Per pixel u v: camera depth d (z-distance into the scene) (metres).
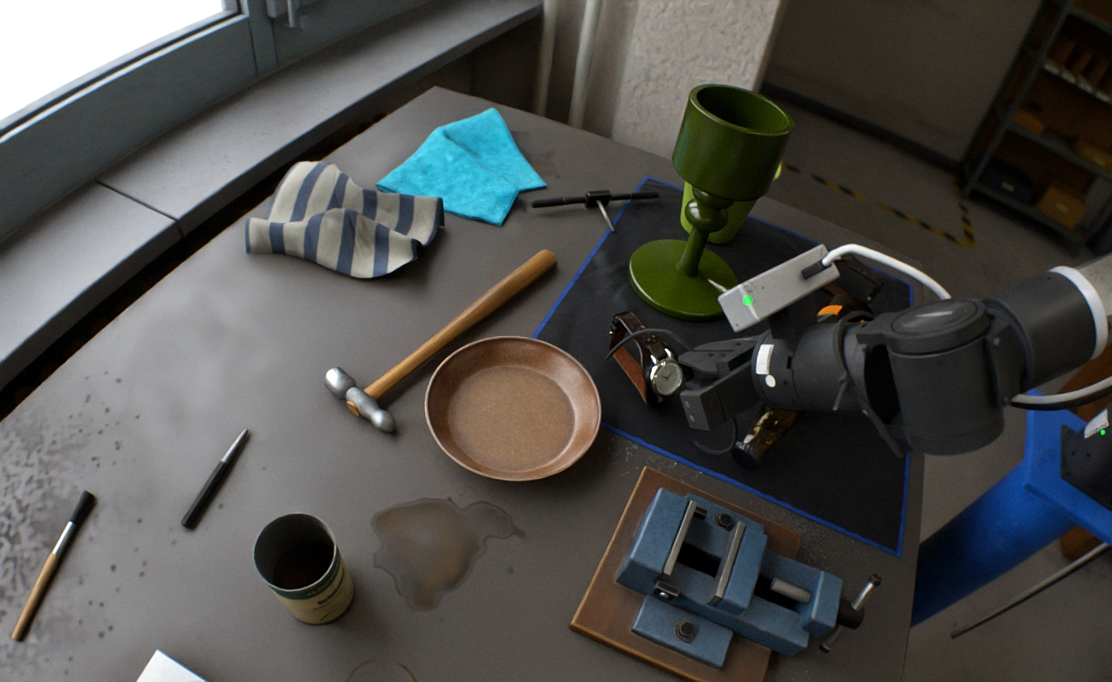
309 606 0.358
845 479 0.511
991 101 2.616
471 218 0.711
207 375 0.522
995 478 1.569
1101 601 1.284
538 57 1.319
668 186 0.803
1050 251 2.564
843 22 2.770
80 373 0.504
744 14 1.043
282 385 0.525
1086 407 1.554
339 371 0.516
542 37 1.278
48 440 0.452
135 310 0.565
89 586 0.376
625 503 0.481
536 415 0.525
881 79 2.866
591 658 0.395
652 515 0.408
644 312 0.630
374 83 0.877
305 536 0.391
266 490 0.455
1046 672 1.152
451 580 0.425
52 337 0.516
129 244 0.588
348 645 0.383
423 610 0.407
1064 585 1.323
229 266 0.621
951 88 2.693
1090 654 1.176
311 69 0.904
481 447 0.499
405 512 0.457
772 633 0.374
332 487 0.464
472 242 0.681
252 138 0.747
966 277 2.266
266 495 0.452
